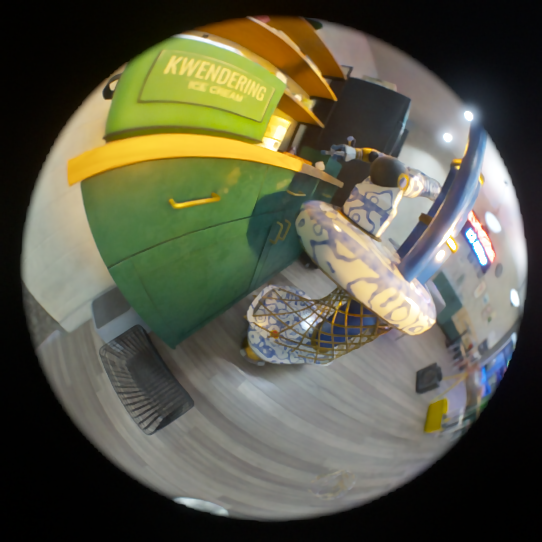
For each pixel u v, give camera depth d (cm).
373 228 29.8
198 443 28.3
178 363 57.2
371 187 27.5
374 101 40.0
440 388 66.1
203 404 46.8
